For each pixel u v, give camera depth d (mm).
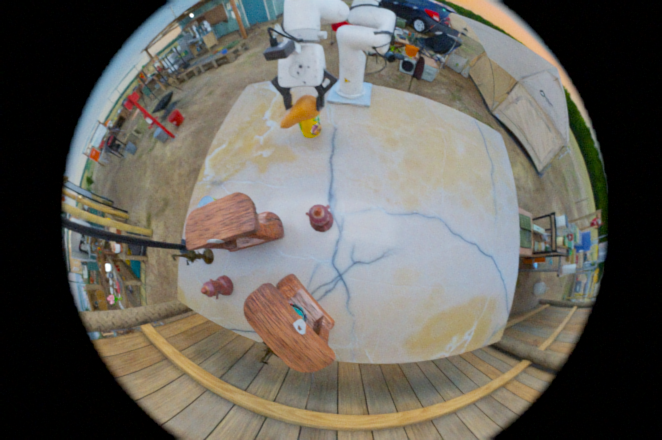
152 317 414
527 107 1031
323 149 552
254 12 2421
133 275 1302
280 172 538
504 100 1359
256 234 358
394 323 436
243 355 613
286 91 319
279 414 270
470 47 2772
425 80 1851
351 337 431
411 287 457
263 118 593
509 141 1646
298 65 252
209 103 1860
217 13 1720
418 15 1873
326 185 525
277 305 273
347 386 533
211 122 1747
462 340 401
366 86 605
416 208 505
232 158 558
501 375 286
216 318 440
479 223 489
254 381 441
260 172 541
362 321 441
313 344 257
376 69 1882
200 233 302
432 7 1308
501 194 510
